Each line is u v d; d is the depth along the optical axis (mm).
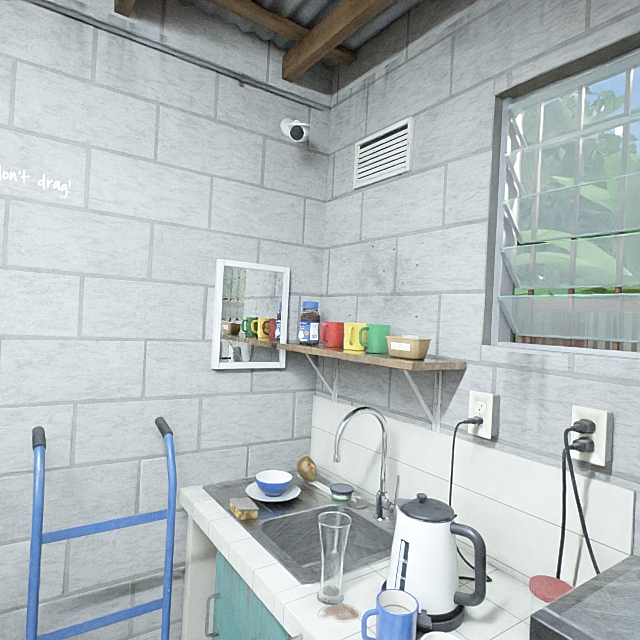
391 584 963
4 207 1281
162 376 1542
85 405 1411
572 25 1077
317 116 1873
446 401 1336
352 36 1695
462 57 1342
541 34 1141
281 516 1393
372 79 1687
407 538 944
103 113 1418
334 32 1478
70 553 1399
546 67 1126
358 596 1009
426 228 1432
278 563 1127
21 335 1312
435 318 1385
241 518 1346
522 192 1279
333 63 1850
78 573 1412
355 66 1777
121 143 1450
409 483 1420
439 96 1410
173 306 1557
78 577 1412
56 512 1373
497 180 1269
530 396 1122
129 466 1490
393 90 1587
